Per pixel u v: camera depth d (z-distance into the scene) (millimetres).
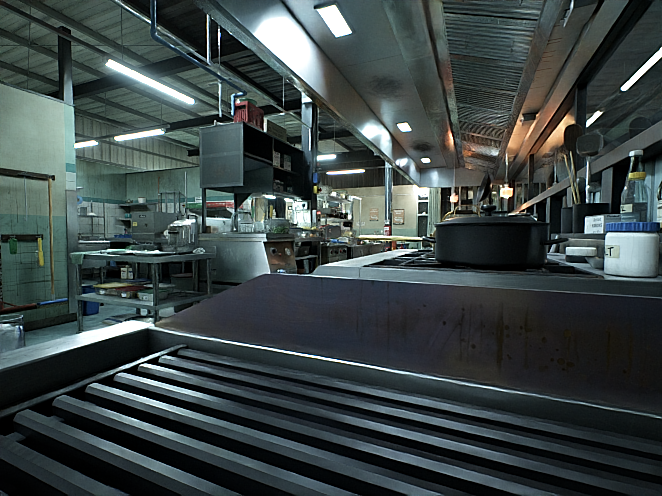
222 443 215
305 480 171
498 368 255
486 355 258
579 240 1104
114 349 366
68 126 3679
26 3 3513
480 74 2633
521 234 652
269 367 314
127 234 7426
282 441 202
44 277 3502
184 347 371
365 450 200
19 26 4083
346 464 183
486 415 237
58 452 210
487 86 2802
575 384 235
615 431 222
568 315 235
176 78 5254
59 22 3954
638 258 586
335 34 2294
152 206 7579
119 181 7903
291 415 247
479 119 3672
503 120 3457
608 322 226
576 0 1469
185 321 386
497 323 253
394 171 10773
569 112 5589
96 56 4770
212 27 4034
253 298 346
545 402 238
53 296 3505
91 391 270
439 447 204
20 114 3290
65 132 3653
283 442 201
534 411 241
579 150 1633
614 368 226
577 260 886
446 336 269
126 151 8087
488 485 173
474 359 261
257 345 342
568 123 6129
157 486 173
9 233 3231
